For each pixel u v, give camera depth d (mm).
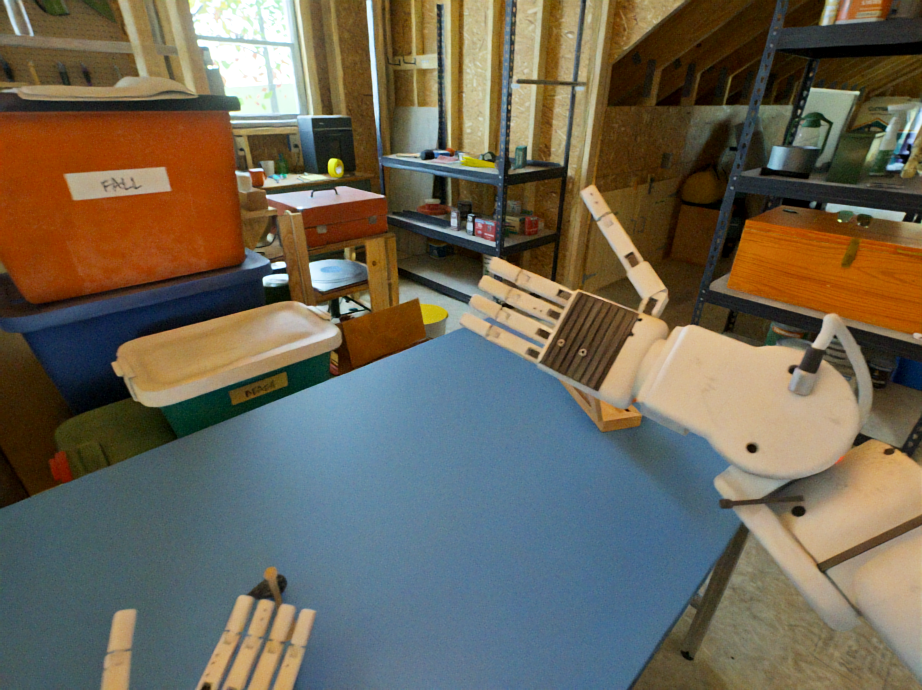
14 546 619
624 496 709
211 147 1143
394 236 2083
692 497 709
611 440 826
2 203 939
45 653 502
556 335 406
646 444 817
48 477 1664
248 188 1679
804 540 276
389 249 2093
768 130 4824
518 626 533
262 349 1049
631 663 499
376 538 637
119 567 594
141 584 573
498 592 569
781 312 1951
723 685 1140
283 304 1259
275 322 1166
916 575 245
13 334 1418
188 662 495
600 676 487
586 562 607
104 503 686
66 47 1255
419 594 566
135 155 1054
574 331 399
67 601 553
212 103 1085
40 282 1035
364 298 3305
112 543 625
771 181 1828
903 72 6985
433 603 556
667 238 4070
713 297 2131
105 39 2627
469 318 446
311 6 3423
